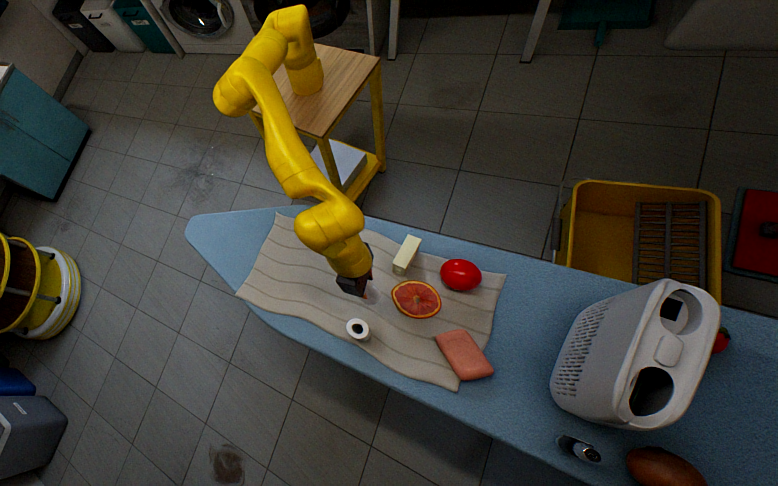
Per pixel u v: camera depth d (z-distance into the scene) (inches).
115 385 84.01
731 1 48.49
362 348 35.49
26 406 83.24
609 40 61.25
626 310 22.15
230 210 85.25
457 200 63.89
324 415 62.46
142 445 76.06
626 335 20.90
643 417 19.46
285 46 35.16
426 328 33.63
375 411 59.28
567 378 25.73
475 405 30.31
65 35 130.31
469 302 32.76
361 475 57.42
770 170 47.97
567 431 27.40
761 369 24.25
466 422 30.27
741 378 24.50
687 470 22.79
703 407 24.84
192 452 70.79
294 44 43.11
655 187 46.05
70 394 89.17
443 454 53.68
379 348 34.81
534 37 61.20
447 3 77.11
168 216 93.46
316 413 63.14
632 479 25.23
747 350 24.77
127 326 87.98
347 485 57.77
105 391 84.73
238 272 44.47
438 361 32.39
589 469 26.28
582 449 23.51
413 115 72.54
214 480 67.22
